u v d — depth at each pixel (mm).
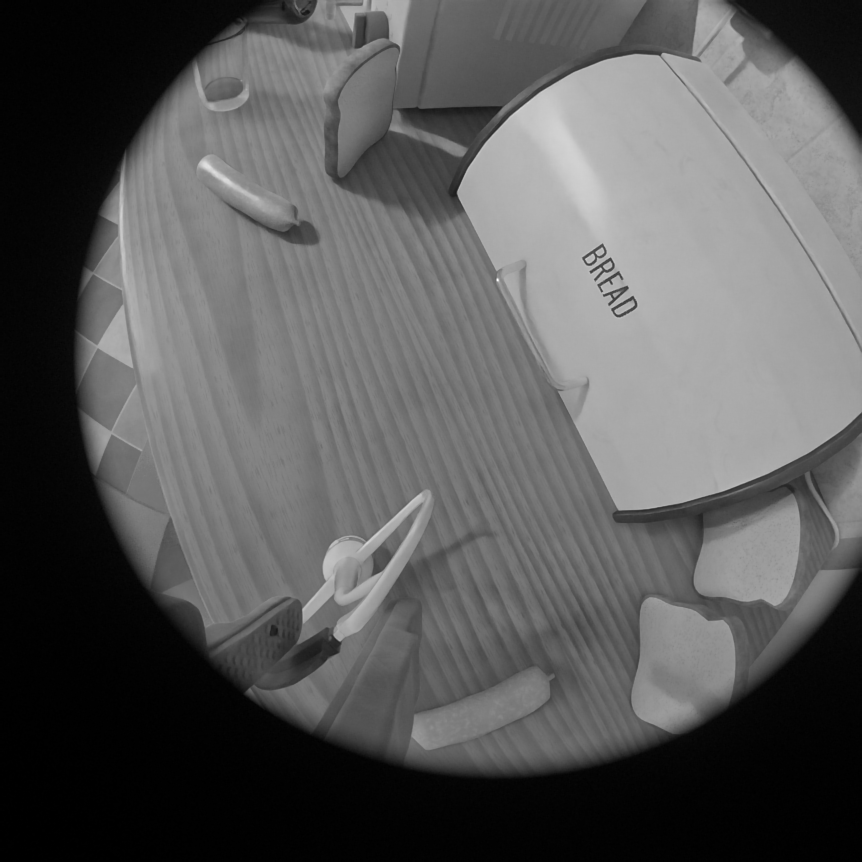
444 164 411
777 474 237
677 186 272
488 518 295
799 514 269
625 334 285
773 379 244
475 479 303
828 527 431
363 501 269
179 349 258
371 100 321
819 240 287
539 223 316
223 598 215
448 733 207
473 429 317
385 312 326
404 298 337
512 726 243
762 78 351
